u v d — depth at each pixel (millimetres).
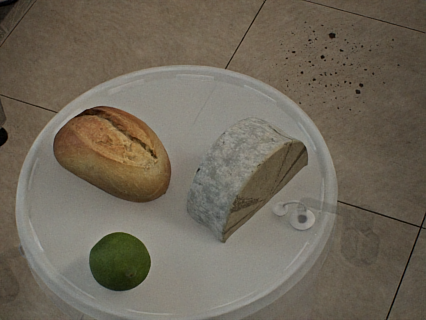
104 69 1783
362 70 1749
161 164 1112
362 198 1576
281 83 1739
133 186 1097
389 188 1585
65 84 1766
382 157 1625
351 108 1695
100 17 1870
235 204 1066
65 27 1858
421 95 1705
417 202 1565
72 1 1903
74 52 1815
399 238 1525
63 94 1751
